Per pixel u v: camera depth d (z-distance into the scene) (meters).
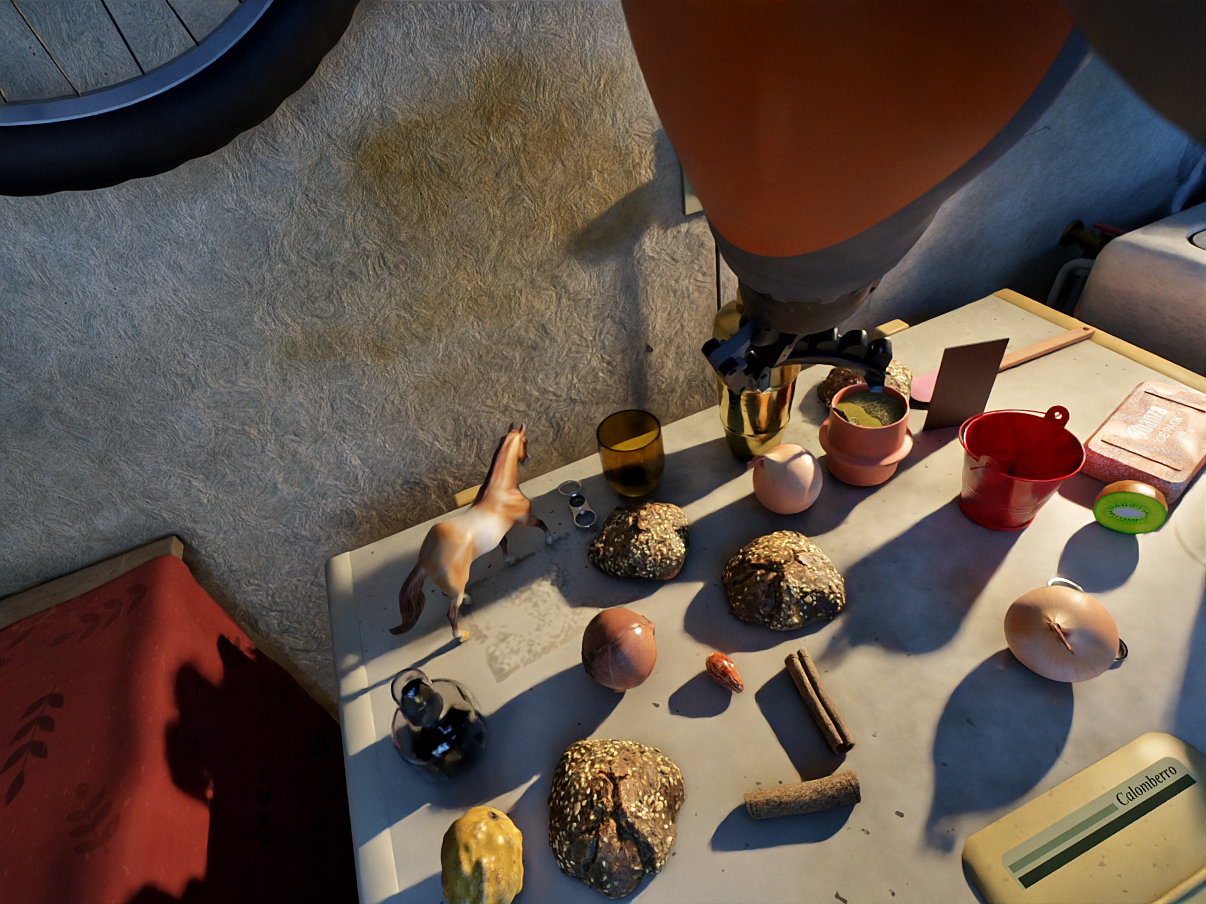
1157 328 0.862
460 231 0.718
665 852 0.477
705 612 0.637
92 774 0.575
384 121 0.625
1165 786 0.460
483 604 0.690
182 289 0.647
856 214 0.201
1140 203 1.152
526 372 0.868
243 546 0.864
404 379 0.804
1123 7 0.057
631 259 0.823
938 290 1.086
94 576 0.767
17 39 0.496
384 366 0.783
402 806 0.546
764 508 0.723
